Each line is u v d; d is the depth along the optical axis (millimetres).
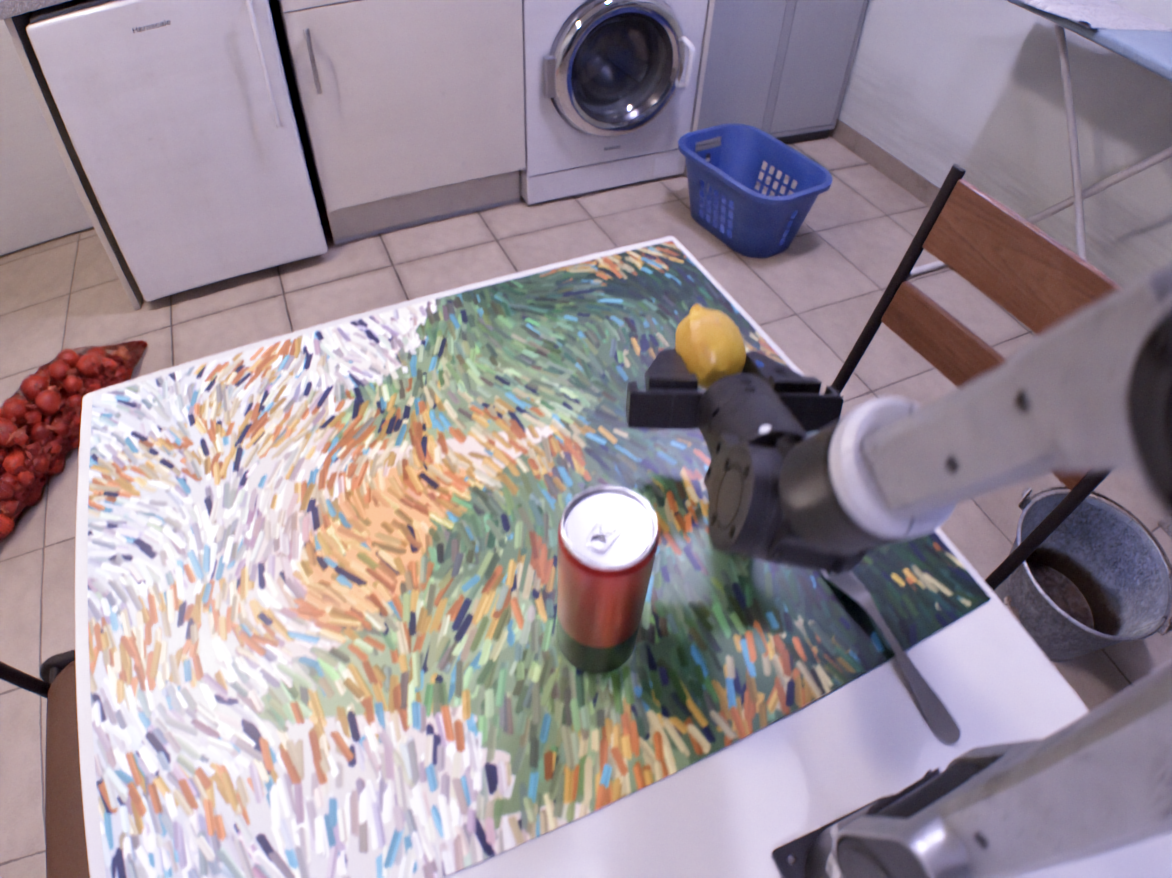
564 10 1808
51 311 1883
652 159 2306
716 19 2094
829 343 1845
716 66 2224
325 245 1980
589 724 460
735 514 339
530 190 2197
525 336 718
